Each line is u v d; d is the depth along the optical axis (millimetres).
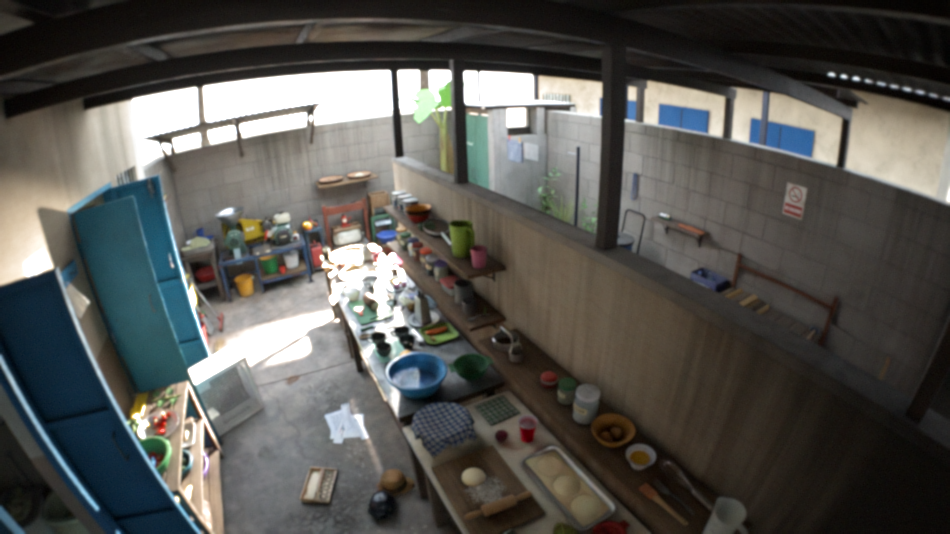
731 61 1521
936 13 387
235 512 2352
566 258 1694
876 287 2467
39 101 1214
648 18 1470
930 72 784
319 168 5853
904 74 875
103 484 1355
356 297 3321
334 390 3624
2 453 1392
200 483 2080
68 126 1845
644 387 1428
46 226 1550
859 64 1019
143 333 2357
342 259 4365
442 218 2764
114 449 1351
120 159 2861
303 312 4903
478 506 1657
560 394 1649
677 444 1315
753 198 3425
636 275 1355
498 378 2440
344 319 3889
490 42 2685
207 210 5254
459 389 2361
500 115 5565
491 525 1565
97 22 580
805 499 860
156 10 644
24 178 1332
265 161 5438
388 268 4091
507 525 1562
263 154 5388
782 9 889
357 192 6257
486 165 6084
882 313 2438
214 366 2987
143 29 646
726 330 1067
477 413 2221
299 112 5343
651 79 2884
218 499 2317
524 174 6076
